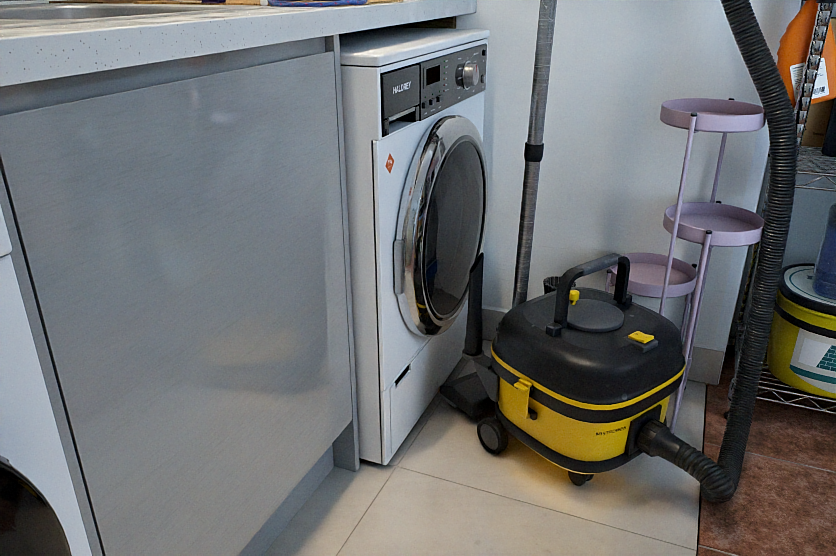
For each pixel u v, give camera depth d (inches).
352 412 53.79
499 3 62.23
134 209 29.19
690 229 53.72
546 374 50.57
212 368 36.04
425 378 61.53
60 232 25.91
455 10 58.26
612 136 62.83
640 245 65.74
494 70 64.78
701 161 60.64
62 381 27.12
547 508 52.42
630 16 58.39
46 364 26.28
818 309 56.11
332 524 50.96
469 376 65.22
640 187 63.62
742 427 56.34
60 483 26.83
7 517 22.47
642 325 52.83
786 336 59.52
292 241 41.39
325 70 41.76
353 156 45.86
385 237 48.36
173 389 33.41
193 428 35.36
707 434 60.70
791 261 69.74
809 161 55.51
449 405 64.98
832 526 50.52
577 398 48.96
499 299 74.19
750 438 60.13
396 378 54.86
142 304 30.53
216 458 37.68
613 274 61.32
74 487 28.57
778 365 61.02
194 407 35.15
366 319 50.82
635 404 49.57
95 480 29.60
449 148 52.79
